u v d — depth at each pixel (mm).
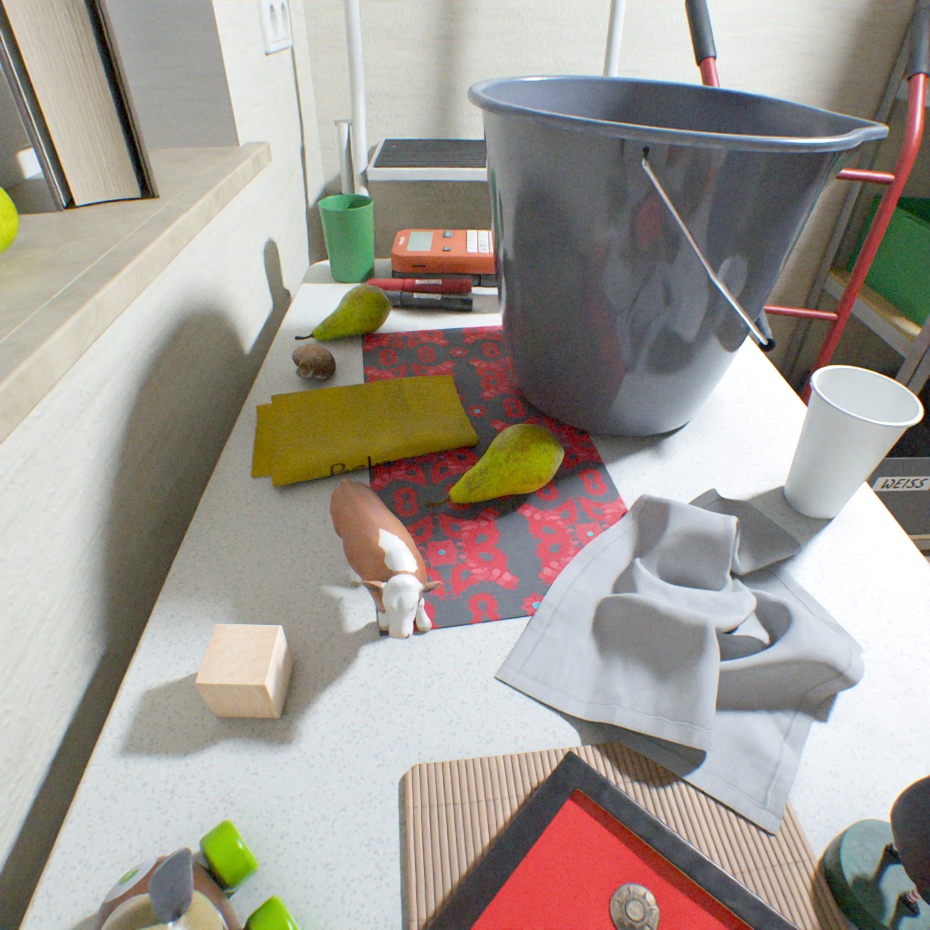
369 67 1058
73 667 376
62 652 365
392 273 815
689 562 409
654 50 1054
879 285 1192
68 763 366
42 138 469
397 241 825
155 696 348
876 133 405
